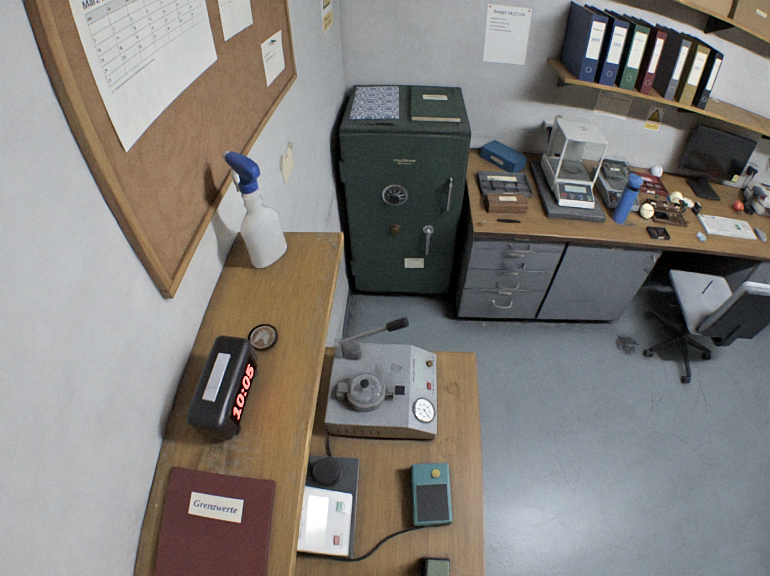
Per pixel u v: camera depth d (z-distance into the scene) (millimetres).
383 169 1653
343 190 2025
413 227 1903
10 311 241
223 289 666
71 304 325
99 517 330
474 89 1835
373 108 1648
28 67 217
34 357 270
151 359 478
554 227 1689
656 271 2550
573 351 2153
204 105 551
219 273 692
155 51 394
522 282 1954
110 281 391
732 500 1483
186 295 575
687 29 1367
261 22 713
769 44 1254
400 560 782
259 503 436
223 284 673
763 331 2177
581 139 1548
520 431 1867
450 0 1485
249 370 525
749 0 972
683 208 1779
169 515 414
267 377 560
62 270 310
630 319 2286
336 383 973
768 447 1631
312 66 1214
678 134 1853
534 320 2295
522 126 1975
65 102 270
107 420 375
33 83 230
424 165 1627
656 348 2050
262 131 848
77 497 302
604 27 1260
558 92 1792
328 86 1488
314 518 773
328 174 1627
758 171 1909
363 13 1554
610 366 2080
